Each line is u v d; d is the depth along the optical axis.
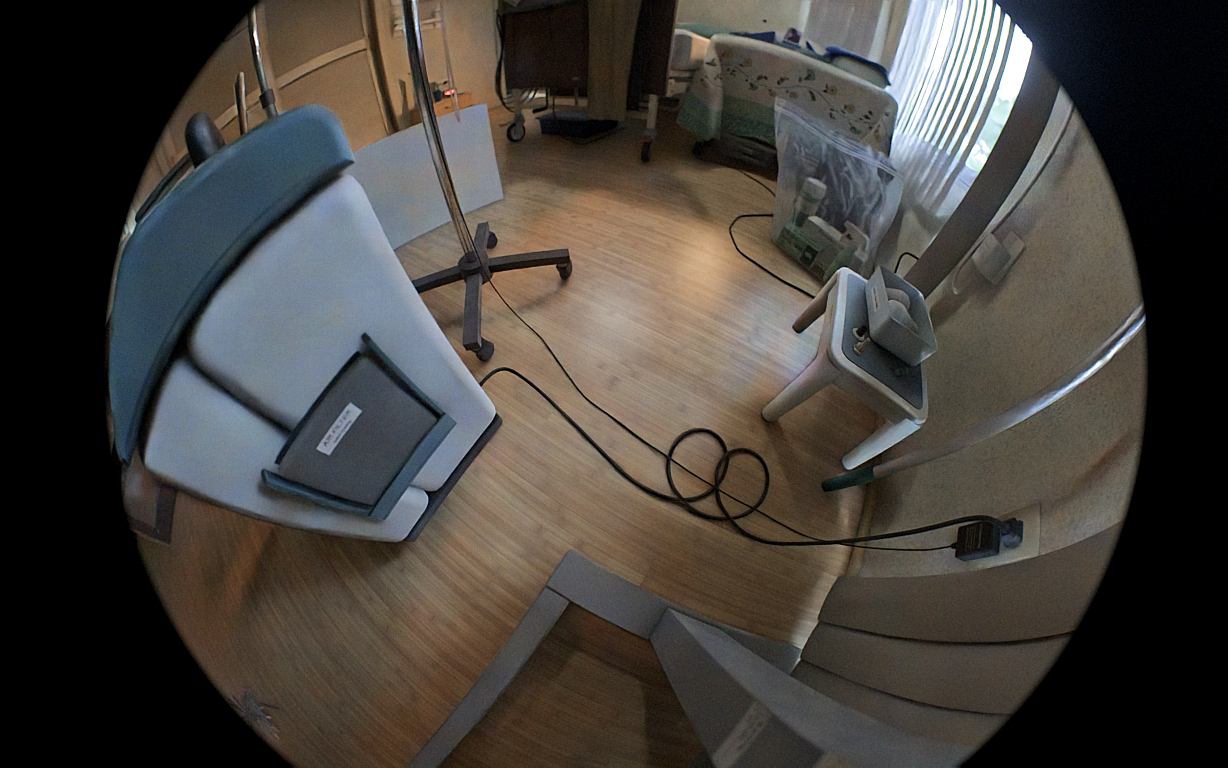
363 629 0.268
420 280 0.578
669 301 0.699
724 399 0.570
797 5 1.024
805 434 0.537
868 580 0.297
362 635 0.260
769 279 0.780
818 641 0.288
